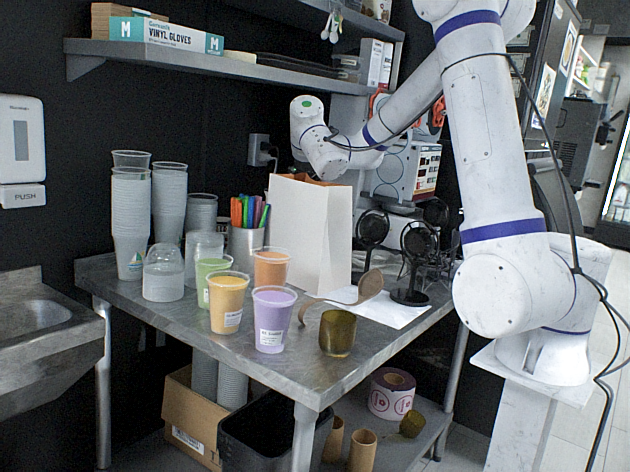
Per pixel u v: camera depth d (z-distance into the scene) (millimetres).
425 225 1905
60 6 1153
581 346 1009
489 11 932
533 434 1076
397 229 1720
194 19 1467
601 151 6941
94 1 1214
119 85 1322
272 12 1585
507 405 1105
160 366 1699
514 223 876
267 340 1002
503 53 928
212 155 1658
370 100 1634
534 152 1825
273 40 1764
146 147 1439
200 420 1497
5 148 1047
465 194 945
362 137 1424
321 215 1302
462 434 2243
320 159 1361
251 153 1780
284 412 1486
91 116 1279
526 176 918
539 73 1683
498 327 869
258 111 1790
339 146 1330
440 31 967
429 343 2081
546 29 1666
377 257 1668
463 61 929
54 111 1200
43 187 1126
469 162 927
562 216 1847
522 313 837
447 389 1958
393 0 1927
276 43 1780
